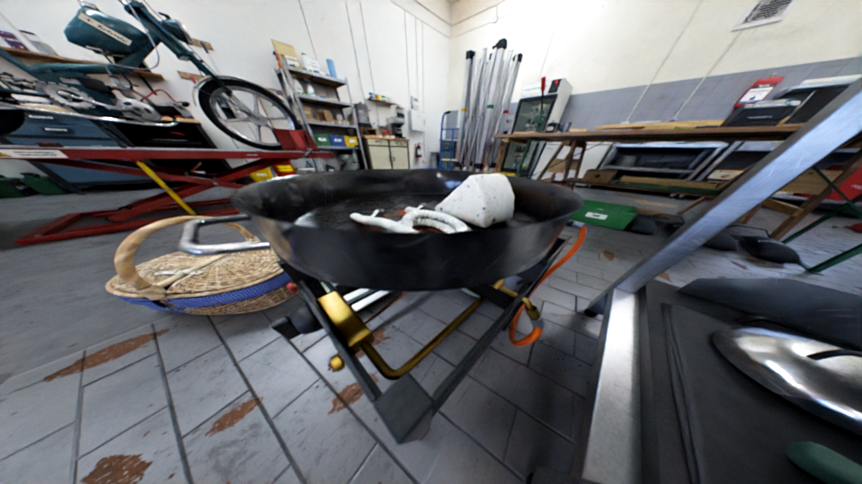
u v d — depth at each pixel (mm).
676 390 259
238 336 499
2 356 436
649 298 432
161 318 542
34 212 1280
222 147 2419
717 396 252
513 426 351
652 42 2300
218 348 468
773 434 220
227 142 2426
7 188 1530
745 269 885
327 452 314
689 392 255
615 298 462
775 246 969
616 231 1286
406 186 395
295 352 465
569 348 497
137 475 287
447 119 4634
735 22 1936
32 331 494
